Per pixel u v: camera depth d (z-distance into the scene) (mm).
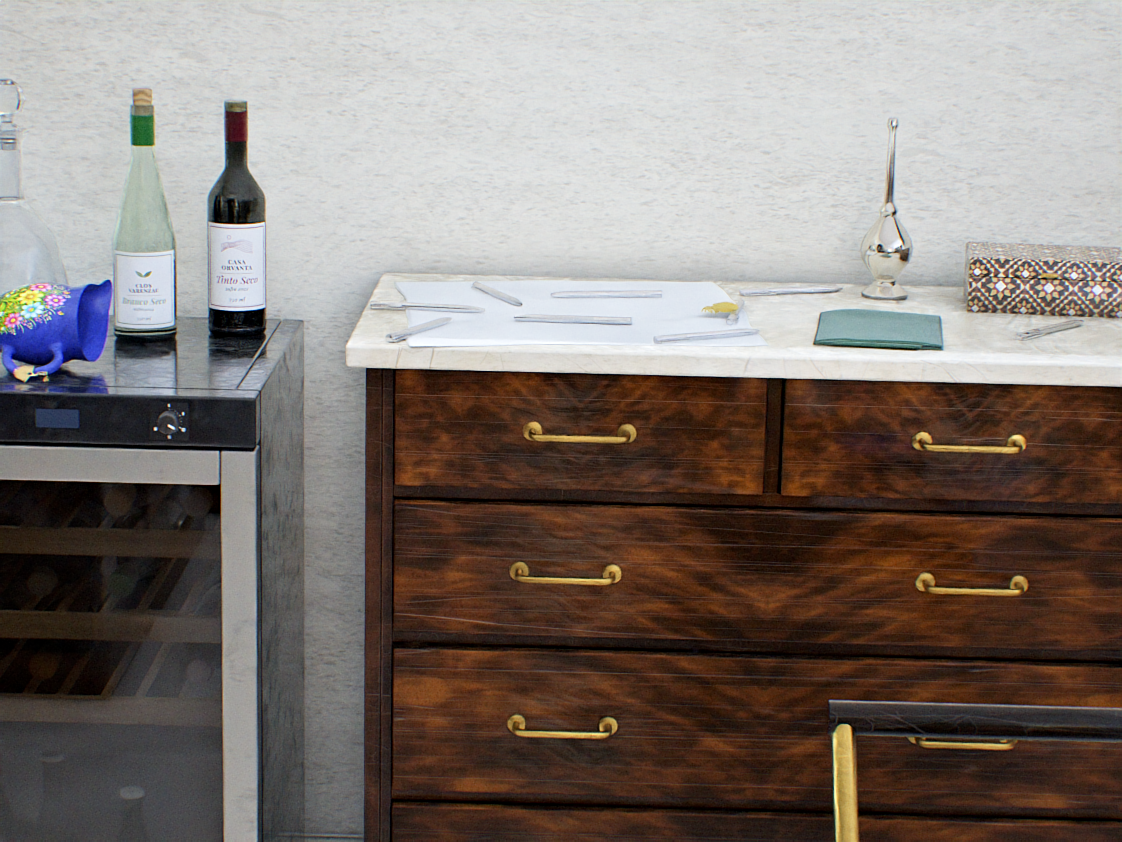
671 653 3163
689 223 3518
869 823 3197
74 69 3489
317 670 3671
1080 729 1966
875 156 3492
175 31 3475
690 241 3523
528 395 3086
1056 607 3130
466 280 3481
